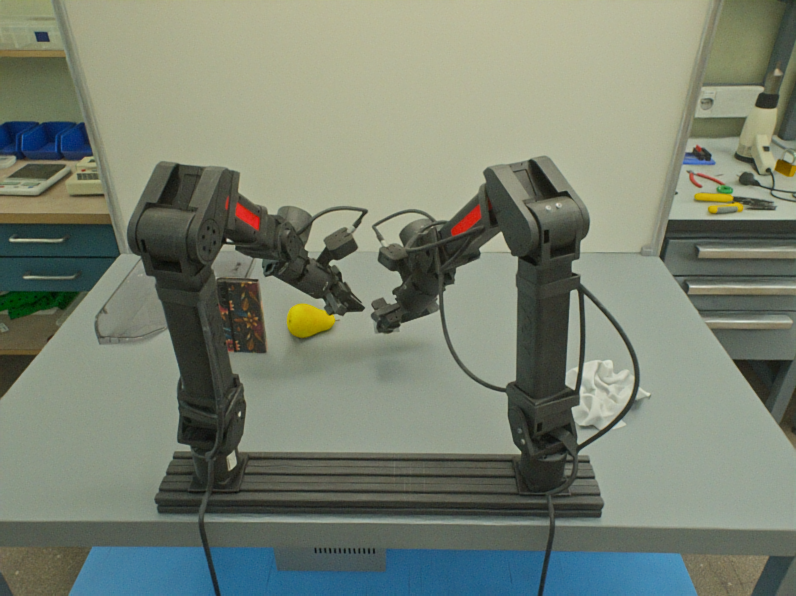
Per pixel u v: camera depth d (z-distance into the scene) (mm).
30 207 1694
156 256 712
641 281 1422
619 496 912
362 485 891
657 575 1334
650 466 960
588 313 1313
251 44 1298
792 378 1877
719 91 1970
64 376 1146
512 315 1308
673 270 1685
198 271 773
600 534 880
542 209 721
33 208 1688
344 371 1154
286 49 1301
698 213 1603
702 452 985
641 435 1015
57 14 1257
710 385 1119
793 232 1632
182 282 726
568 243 743
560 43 1287
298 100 1356
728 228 1588
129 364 1174
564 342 799
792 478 942
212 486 851
